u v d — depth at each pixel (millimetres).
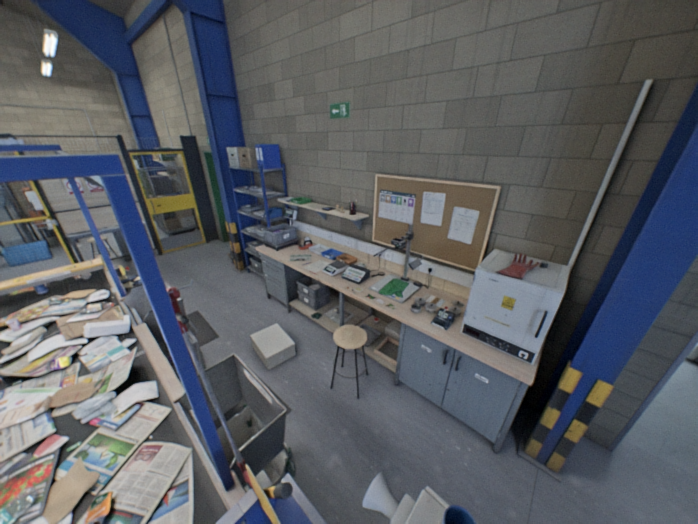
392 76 2297
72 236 4596
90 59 7920
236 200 4302
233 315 3700
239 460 968
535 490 1848
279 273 3565
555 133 1699
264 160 3516
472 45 1845
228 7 3476
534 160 1817
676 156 1394
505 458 2034
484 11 1743
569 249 1844
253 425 1908
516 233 2036
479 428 2096
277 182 4009
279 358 2863
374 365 2876
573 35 1513
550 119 1694
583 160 1651
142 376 1672
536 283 1592
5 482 1127
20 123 7311
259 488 722
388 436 2186
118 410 1427
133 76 6556
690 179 1101
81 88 7954
